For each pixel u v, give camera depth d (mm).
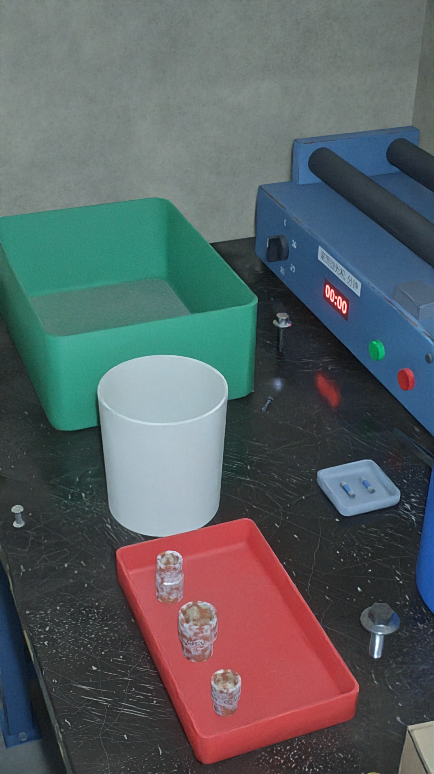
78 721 719
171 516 874
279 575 816
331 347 1166
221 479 956
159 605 812
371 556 869
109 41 1345
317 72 1476
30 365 1068
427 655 776
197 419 826
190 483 860
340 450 998
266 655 769
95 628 794
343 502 925
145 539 883
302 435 1018
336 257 1120
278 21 1416
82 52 1340
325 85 1491
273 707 728
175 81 1406
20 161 1384
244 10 1390
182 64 1397
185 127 1446
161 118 1426
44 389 1011
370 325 1073
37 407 1053
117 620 801
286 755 698
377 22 1470
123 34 1347
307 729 707
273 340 1178
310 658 768
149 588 828
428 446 1006
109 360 987
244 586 832
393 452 996
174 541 844
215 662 763
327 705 702
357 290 1085
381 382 1074
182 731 713
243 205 1544
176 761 692
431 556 791
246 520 861
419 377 997
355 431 1025
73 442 1002
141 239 1268
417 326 987
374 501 913
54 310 1222
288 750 701
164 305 1237
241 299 1065
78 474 959
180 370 913
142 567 845
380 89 1528
